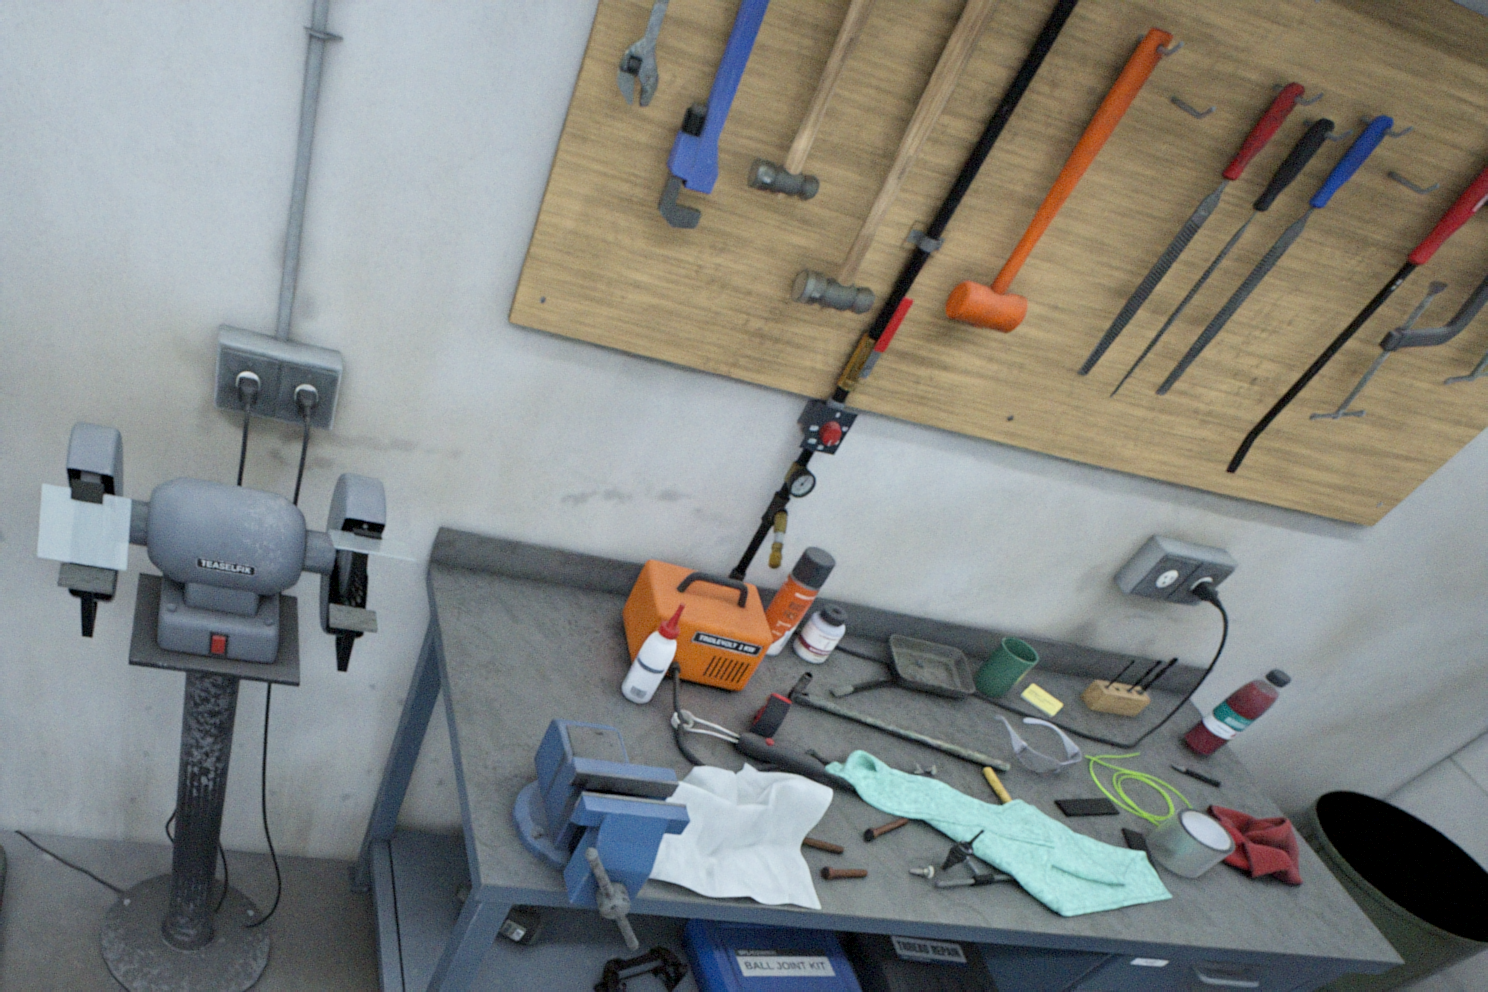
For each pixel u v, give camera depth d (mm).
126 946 2172
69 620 1848
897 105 1316
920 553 1918
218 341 1431
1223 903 1834
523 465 1689
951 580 1979
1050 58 1296
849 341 1555
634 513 1785
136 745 2120
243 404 1441
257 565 1406
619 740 1433
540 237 1393
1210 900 1829
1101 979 1846
